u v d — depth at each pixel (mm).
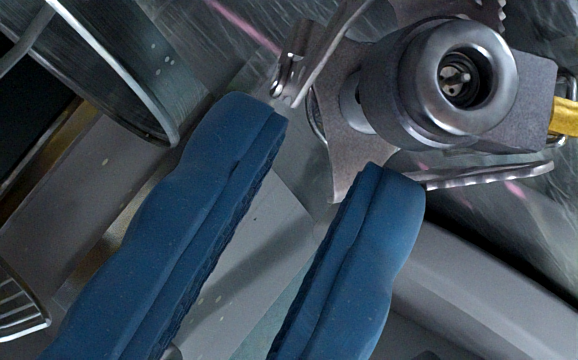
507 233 326
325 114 224
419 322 425
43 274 787
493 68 176
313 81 205
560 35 186
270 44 332
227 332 861
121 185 800
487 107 175
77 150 840
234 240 811
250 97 187
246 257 833
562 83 198
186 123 805
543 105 186
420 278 356
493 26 193
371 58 191
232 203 168
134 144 817
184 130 802
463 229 362
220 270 816
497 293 335
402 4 220
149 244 156
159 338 148
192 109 661
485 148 195
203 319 829
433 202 359
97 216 794
